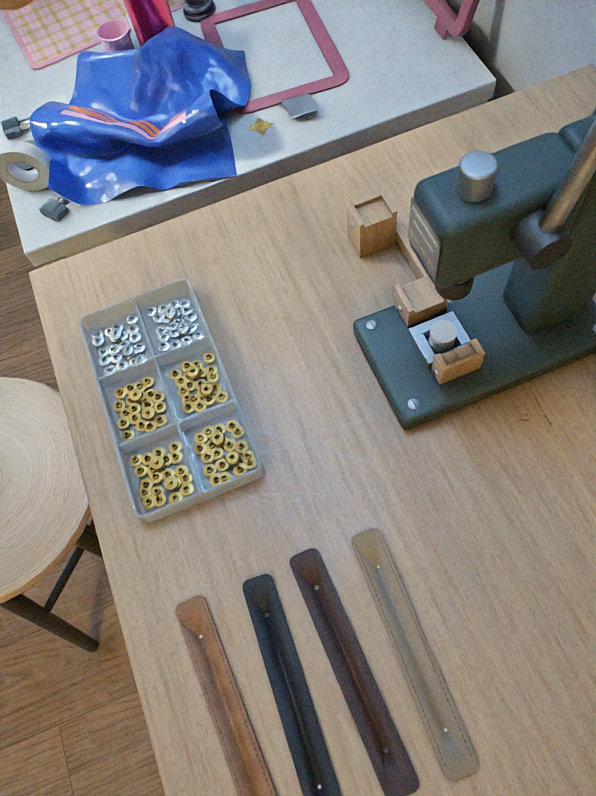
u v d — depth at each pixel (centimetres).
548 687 46.6
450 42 95.7
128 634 50.8
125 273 65.8
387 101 91.8
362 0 101.5
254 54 98.5
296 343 60.5
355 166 69.0
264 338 61.0
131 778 126.1
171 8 104.4
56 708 132.7
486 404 56.2
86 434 58.5
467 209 38.6
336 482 54.5
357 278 62.9
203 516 54.3
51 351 62.6
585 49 77.4
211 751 46.8
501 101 71.0
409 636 48.6
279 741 46.7
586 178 35.1
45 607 113.5
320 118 91.6
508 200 38.6
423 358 55.7
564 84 71.2
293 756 46.0
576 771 44.3
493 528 51.7
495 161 37.4
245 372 59.7
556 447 54.0
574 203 36.9
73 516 82.7
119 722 130.5
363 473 54.6
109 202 88.6
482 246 40.6
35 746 130.1
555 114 69.5
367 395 57.6
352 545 51.9
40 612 109.6
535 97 70.8
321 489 54.3
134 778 126.1
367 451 55.4
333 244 64.9
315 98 93.4
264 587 51.1
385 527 52.5
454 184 39.5
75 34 103.9
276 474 55.3
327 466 55.1
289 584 51.3
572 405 55.5
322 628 49.4
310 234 65.7
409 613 49.3
